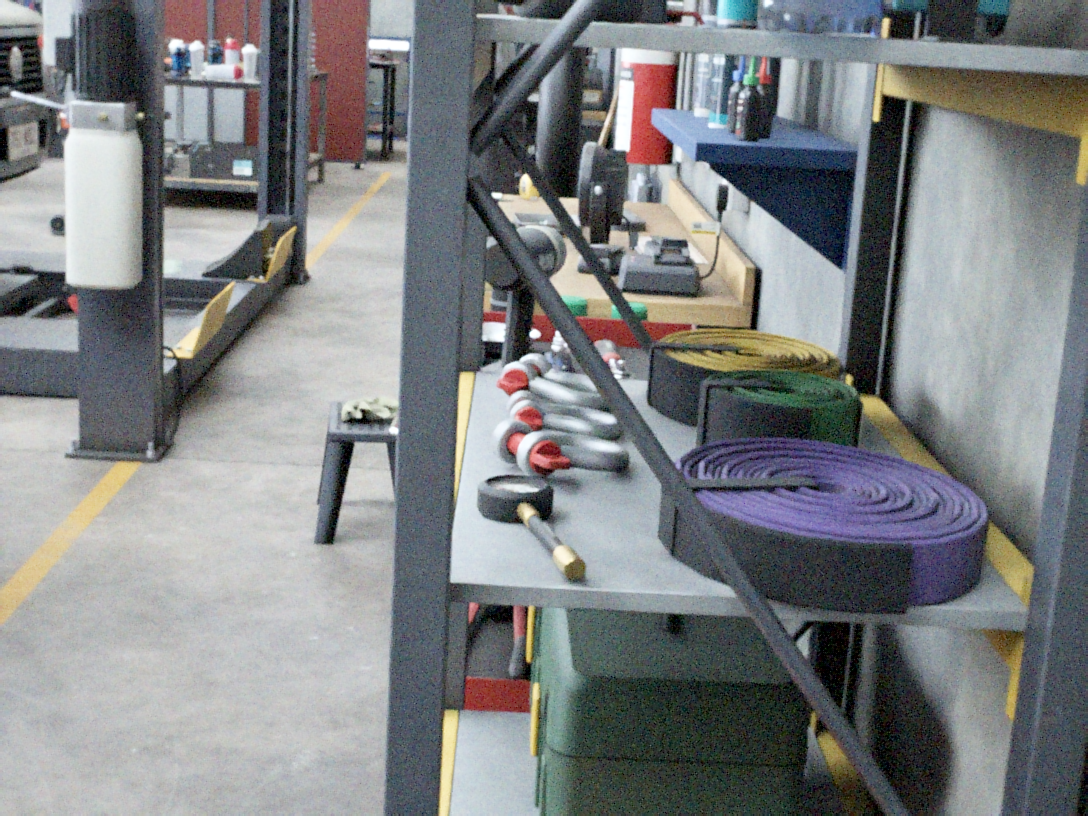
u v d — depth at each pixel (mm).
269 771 3012
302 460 5064
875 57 1100
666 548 1275
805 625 1979
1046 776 1168
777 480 1286
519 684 2165
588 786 1536
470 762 1842
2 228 9498
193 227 9992
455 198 1068
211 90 13904
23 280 6815
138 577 3970
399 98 17715
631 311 1891
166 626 3673
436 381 1097
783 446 1403
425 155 1062
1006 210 1467
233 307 6607
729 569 1149
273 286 7670
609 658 1573
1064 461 1127
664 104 4464
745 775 1536
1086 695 1154
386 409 4375
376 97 17711
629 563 1248
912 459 1607
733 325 2920
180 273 7268
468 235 1846
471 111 1077
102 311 4882
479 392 1779
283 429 5416
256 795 2919
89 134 4551
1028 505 1361
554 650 1613
